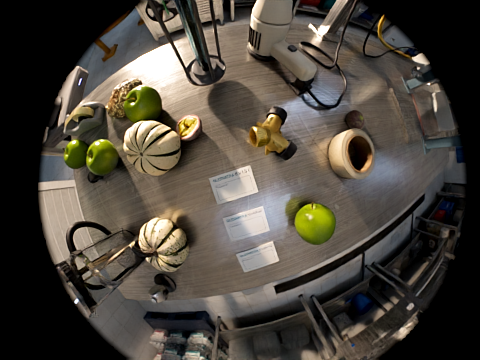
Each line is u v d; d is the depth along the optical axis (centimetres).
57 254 37.8
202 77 21.5
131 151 17.2
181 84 23.9
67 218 59.7
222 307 114.4
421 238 142.6
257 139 21.3
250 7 90.5
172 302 109.5
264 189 27.1
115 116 21.2
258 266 28.0
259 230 27.4
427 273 72.1
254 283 28.7
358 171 23.6
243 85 25.1
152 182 25.0
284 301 119.9
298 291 120.2
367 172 24.1
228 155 26.0
